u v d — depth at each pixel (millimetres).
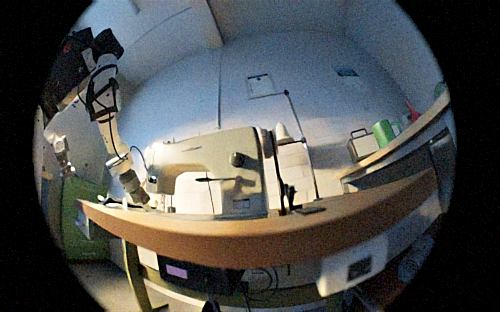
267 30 1473
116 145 346
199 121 1046
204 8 978
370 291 181
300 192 682
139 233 140
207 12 1038
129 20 809
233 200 320
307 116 850
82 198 620
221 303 294
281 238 110
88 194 710
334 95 867
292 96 942
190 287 150
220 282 151
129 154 413
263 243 111
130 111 1548
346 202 189
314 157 737
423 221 276
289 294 274
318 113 840
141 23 951
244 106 999
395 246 338
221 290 143
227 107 1035
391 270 206
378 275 245
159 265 175
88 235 163
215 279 154
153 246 129
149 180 365
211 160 378
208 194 795
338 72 953
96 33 632
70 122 707
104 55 219
